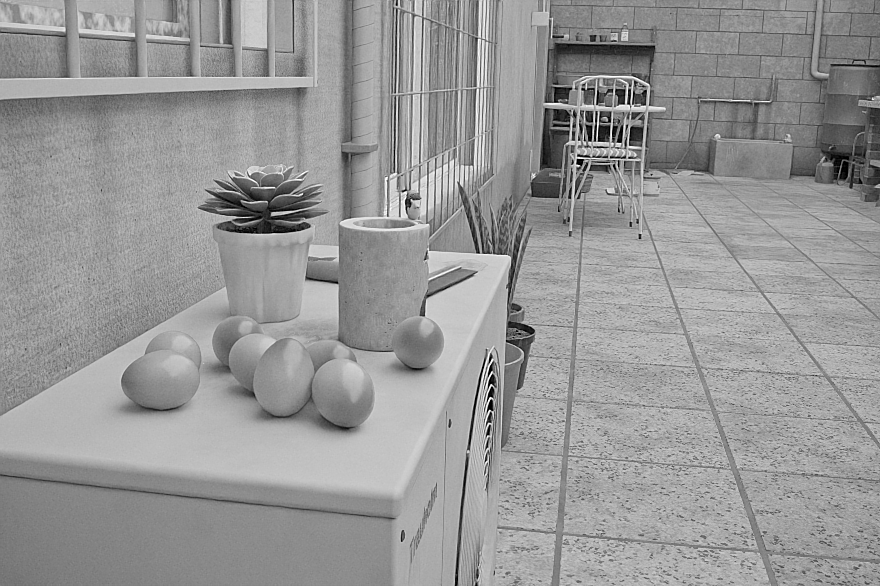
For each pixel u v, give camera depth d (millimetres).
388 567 587
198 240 1141
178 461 608
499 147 4901
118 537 617
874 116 7172
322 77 1622
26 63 765
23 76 762
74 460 608
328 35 1641
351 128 1793
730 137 9288
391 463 614
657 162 9466
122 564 621
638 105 5858
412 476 609
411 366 803
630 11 9185
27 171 777
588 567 1725
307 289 1098
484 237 2679
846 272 4505
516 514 1930
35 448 621
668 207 6639
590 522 1902
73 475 609
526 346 2657
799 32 8959
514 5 5295
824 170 8569
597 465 2184
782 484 2094
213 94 1157
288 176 940
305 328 932
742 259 4769
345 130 1797
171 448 628
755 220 6136
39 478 616
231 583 610
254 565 604
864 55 8902
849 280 4325
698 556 1770
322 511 589
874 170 7246
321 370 673
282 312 949
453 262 1276
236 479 590
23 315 785
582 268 4440
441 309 1020
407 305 857
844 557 1774
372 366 817
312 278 1144
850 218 6361
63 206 836
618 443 2321
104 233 913
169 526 608
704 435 2381
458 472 886
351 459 619
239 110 1247
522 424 2433
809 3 8885
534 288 3997
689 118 9315
